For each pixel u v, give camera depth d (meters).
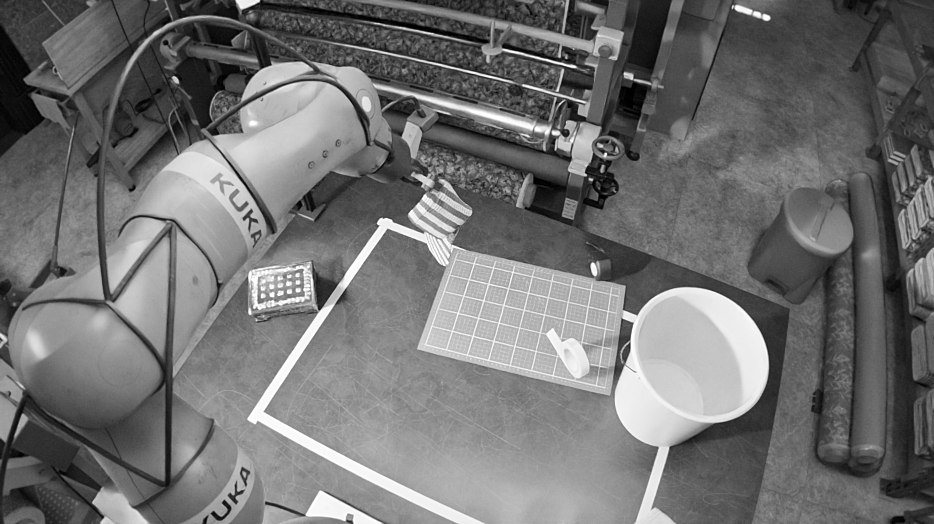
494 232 1.429
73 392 0.350
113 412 0.375
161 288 0.410
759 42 3.416
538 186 2.255
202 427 0.508
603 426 1.131
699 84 2.457
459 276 1.349
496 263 1.370
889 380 1.948
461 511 1.036
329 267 1.371
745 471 1.056
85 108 2.127
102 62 2.092
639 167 2.646
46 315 0.361
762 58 3.292
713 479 1.052
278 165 0.545
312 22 2.191
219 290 0.496
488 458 1.097
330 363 1.222
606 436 1.118
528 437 1.122
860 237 2.109
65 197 2.611
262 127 0.611
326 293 1.328
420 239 1.418
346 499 1.048
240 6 0.925
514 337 1.253
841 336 1.935
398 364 1.220
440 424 1.140
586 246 1.402
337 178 1.547
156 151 2.780
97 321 0.360
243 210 0.517
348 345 1.247
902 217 2.181
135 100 3.078
